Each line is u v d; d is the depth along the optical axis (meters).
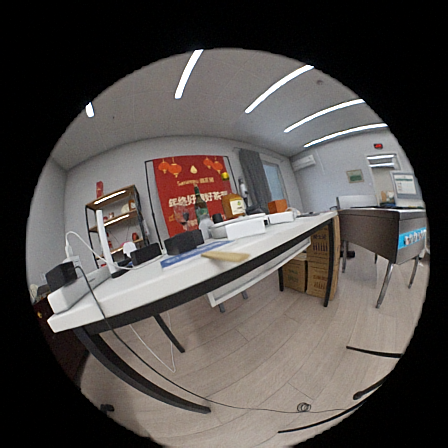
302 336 0.569
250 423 0.140
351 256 1.140
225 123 1.407
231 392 0.340
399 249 0.188
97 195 0.845
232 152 2.024
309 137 1.726
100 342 0.094
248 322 0.870
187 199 1.461
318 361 0.351
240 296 1.271
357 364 0.172
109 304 0.086
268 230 0.271
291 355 0.473
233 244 0.202
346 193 2.018
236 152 2.071
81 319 0.058
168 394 0.156
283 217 0.359
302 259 0.938
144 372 0.431
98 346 0.083
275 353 0.529
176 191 1.369
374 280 0.578
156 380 0.390
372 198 0.594
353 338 0.332
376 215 0.358
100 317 0.077
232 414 0.205
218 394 0.334
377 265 0.697
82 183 0.722
